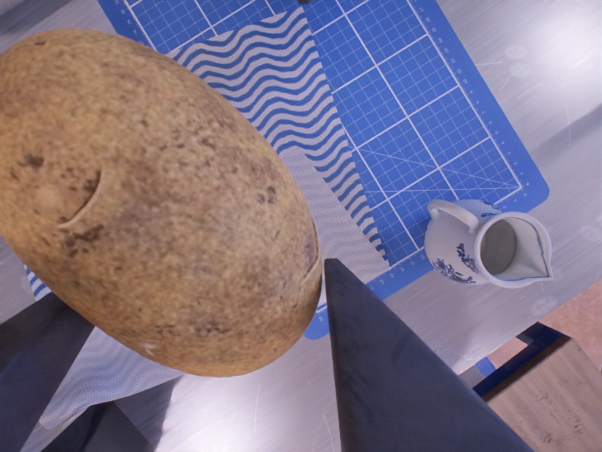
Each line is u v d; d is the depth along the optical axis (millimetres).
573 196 313
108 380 298
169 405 319
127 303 78
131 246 74
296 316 97
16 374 84
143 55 81
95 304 80
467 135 311
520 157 311
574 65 311
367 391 69
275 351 100
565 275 314
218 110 86
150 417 319
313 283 101
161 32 312
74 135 70
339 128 310
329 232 310
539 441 438
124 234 73
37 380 90
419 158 311
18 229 75
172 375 304
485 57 312
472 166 311
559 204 313
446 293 315
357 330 84
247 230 82
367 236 311
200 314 82
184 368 94
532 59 312
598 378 436
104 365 307
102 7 312
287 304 93
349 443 62
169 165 74
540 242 226
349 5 310
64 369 100
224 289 82
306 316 102
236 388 318
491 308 315
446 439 60
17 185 72
